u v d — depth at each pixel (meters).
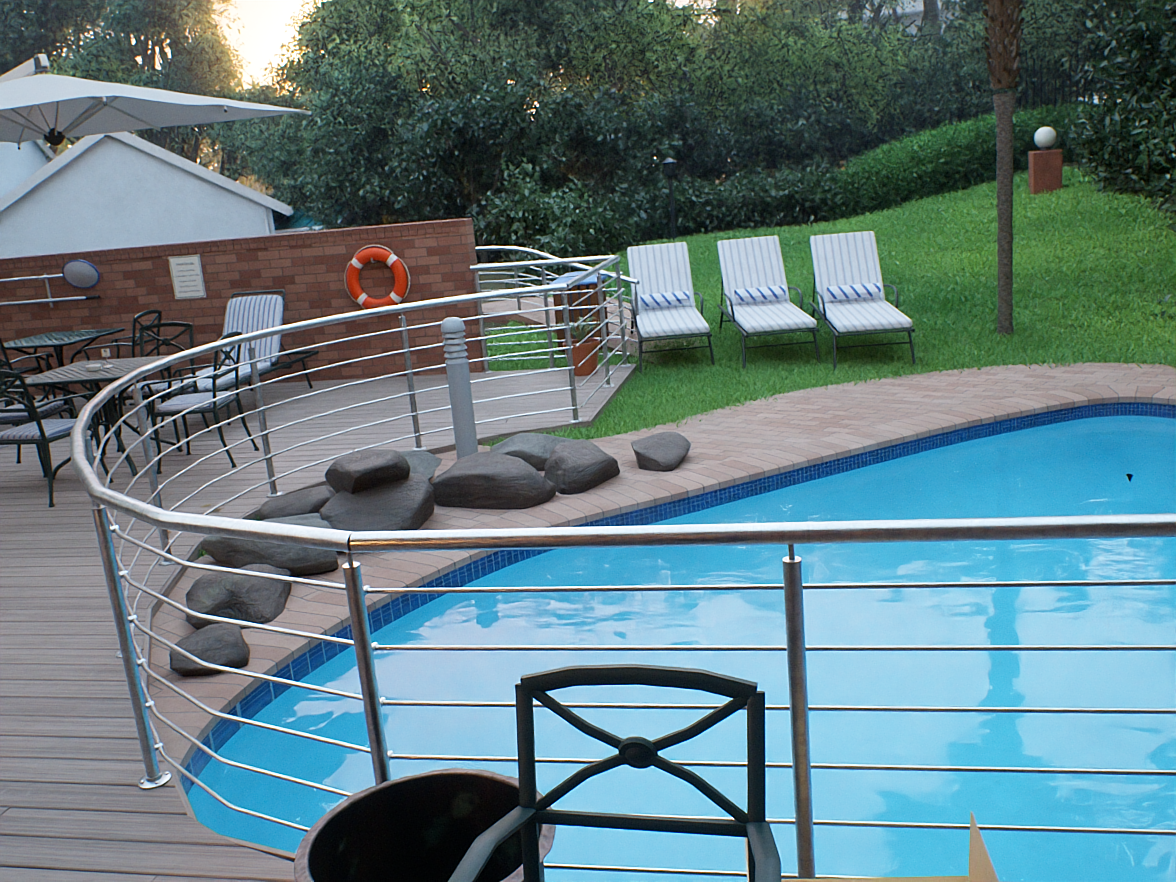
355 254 10.488
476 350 10.576
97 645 4.757
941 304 11.092
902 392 8.382
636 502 6.254
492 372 10.550
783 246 15.885
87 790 3.564
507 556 5.859
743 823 1.974
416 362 10.724
